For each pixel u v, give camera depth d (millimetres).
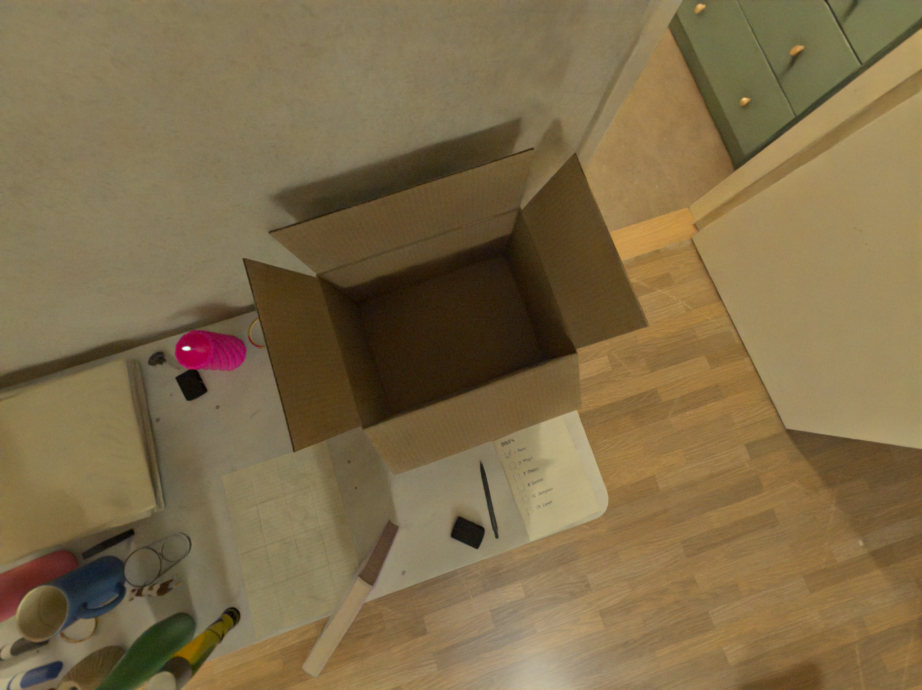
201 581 627
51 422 631
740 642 1280
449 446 535
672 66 1622
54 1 206
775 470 1366
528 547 1323
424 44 299
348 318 594
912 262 862
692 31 1522
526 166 429
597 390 1408
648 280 1475
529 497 641
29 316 504
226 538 637
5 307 467
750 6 1281
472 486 651
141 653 533
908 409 976
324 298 506
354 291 628
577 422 668
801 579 1310
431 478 653
